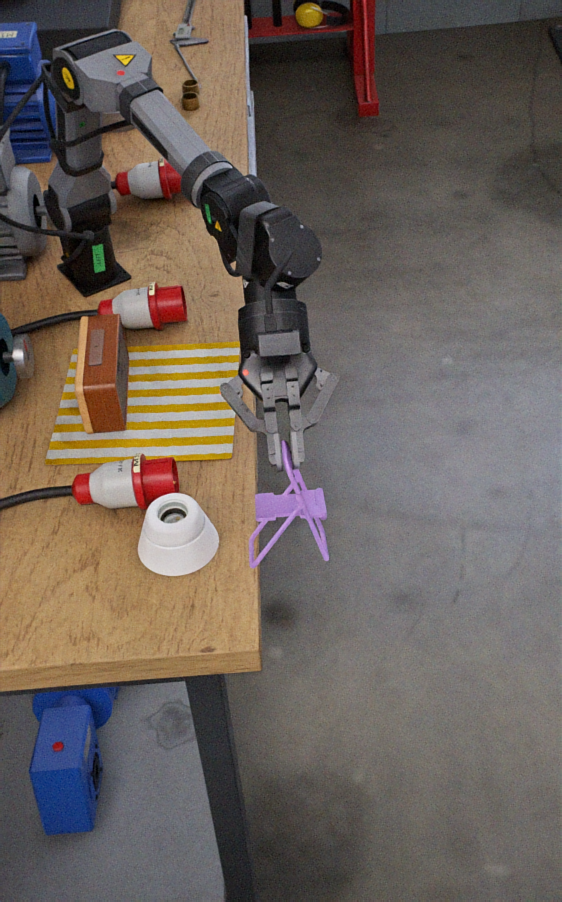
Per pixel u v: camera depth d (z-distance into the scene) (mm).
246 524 1231
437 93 3781
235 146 1858
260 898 1804
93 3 2123
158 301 1466
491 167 3413
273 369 1119
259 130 3671
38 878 1675
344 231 3208
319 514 1095
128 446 1333
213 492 1270
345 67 3963
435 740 1986
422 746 1978
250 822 1894
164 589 1170
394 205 3293
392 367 2747
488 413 2604
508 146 3497
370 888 1805
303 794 1925
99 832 1718
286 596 2237
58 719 1697
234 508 1250
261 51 4094
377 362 2765
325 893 1803
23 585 1186
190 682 1195
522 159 3435
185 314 1507
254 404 1395
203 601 1155
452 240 3140
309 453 2538
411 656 2116
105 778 1782
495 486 2429
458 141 3541
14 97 1792
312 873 1827
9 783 1788
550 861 1824
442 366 2739
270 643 2155
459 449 2520
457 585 2234
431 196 3316
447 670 2090
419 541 2325
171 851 1689
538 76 3816
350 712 2035
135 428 1356
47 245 1668
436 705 2037
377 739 1993
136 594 1167
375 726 2012
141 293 1469
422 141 3556
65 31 2052
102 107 1224
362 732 2004
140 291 1472
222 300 1544
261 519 1095
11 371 1391
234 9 2253
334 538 2344
